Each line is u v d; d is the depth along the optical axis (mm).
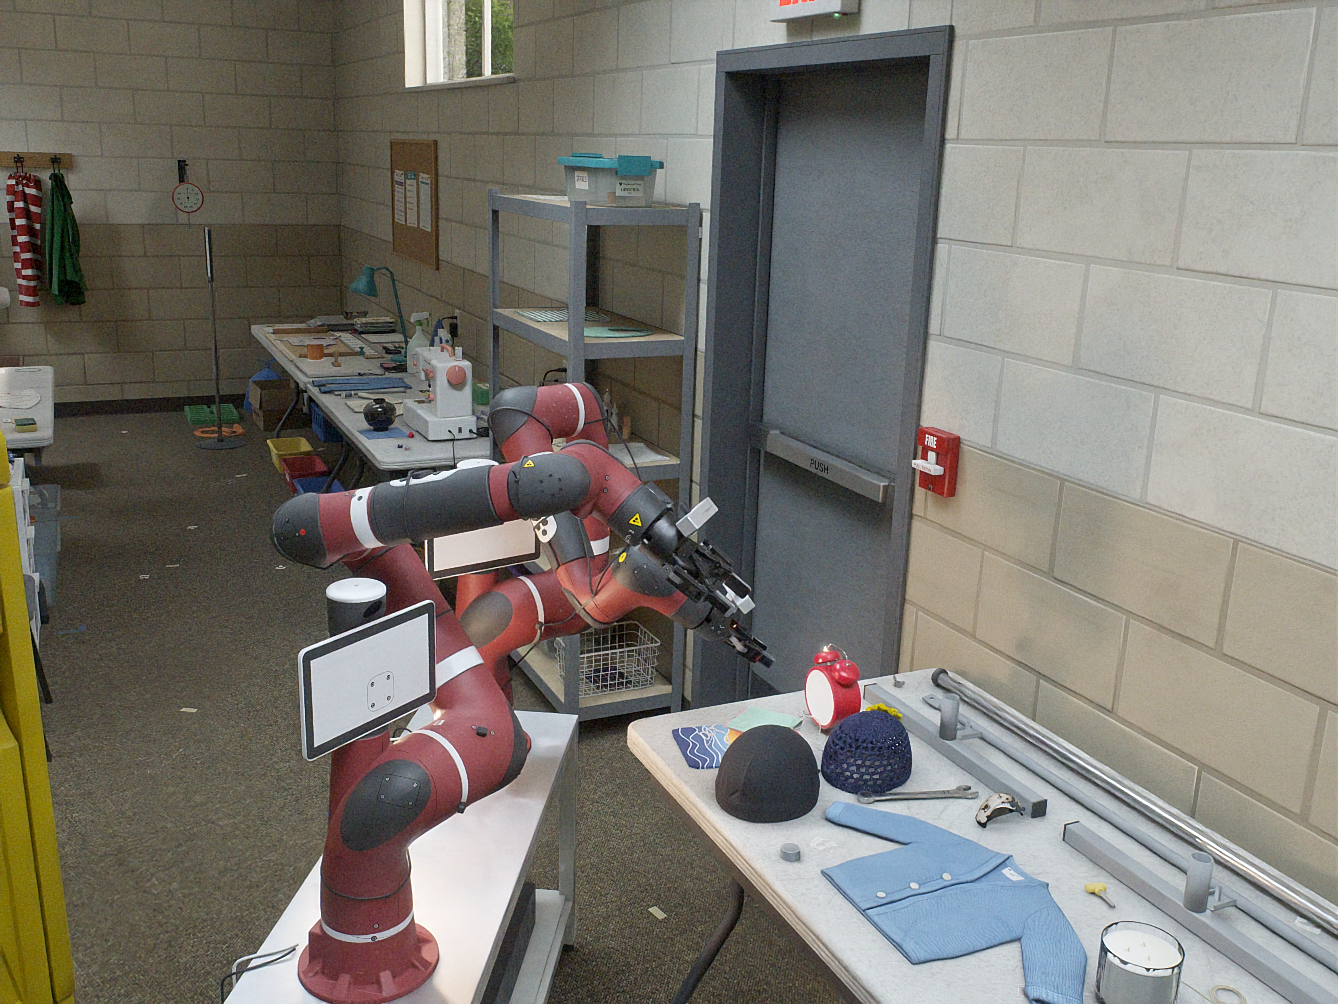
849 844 2006
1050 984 1665
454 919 2039
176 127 7923
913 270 2740
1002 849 2007
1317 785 1939
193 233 8118
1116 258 2223
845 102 3219
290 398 7900
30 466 6891
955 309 2641
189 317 8237
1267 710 2013
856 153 3193
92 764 3692
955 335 2648
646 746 2314
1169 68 2082
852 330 3276
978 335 2580
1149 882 1874
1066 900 1874
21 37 7451
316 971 1872
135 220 7956
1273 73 1905
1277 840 2015
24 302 7713
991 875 1927
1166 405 2147
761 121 3520
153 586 5146
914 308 2748
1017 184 2438
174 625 4748
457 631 1964
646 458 3853
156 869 3179
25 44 7468
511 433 2316
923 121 2935
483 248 5615
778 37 3192
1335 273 1839
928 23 2643
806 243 3445
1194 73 2037
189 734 3896
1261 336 1964
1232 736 2080
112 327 8055
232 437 7700
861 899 1839
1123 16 2164
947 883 1880
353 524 1789
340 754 1798
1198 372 2081
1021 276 2450
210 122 7998
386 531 1781
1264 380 1965
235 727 3952
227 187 8136
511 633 2438
